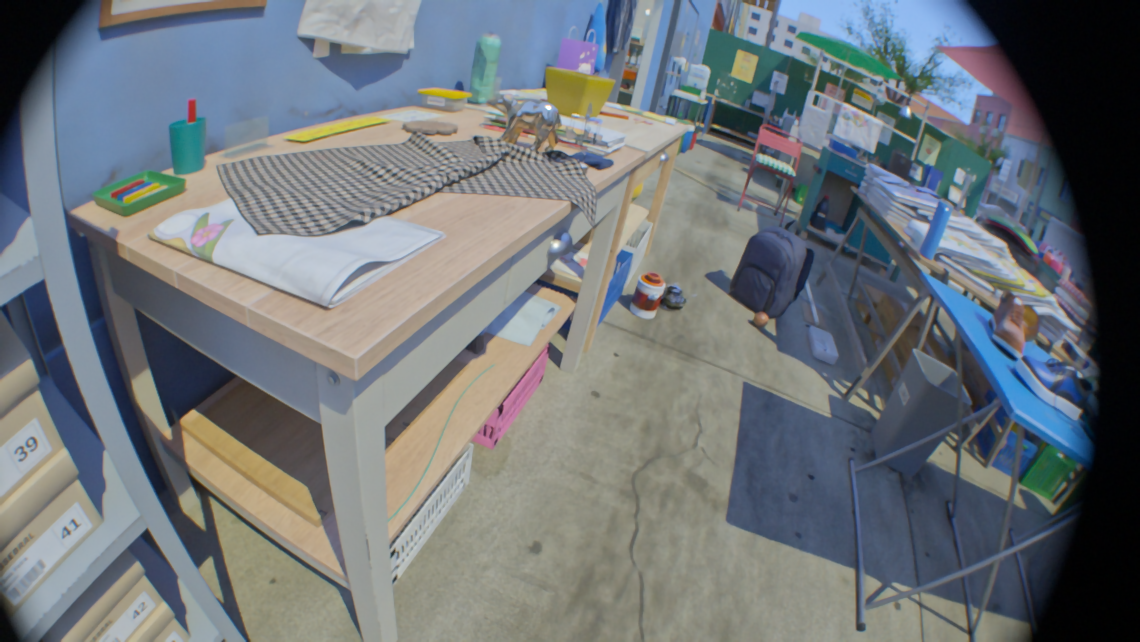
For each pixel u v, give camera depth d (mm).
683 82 6748
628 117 1905
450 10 1353
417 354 571
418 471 957
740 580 1139
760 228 3762
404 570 1039
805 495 1416
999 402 1134
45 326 601
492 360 1279
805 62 7485
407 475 943
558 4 2012
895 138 7376
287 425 968
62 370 659
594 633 988
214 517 1018
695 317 2222
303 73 979
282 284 451
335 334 419
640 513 1283
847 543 1267
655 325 2091
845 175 3434
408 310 467
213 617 654
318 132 971
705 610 1061
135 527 468
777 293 2272
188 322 573
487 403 1148
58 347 643
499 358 1291
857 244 3670
